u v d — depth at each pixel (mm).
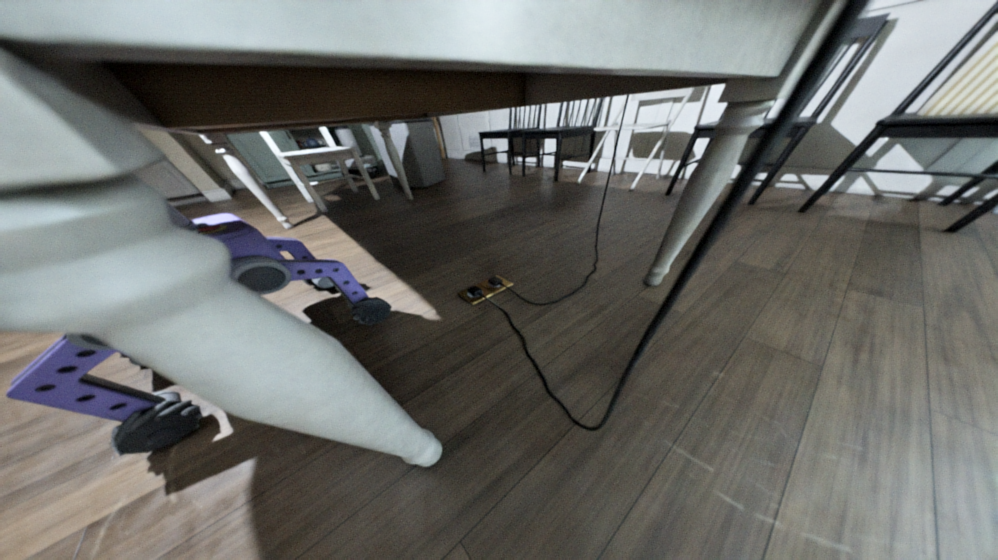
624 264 903
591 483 381
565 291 792
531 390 516
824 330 592
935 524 321
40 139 59
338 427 196
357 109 532
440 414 487
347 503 381
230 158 1212
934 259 797
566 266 920
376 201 1929
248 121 449
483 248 1097
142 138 103
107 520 384
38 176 61
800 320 623
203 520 376
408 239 1243
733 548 316
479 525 350
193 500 398
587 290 789
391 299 822
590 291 783
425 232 1307
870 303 655
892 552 304
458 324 699
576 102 2108
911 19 1013
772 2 254
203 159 2592
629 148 2017
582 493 371
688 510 348
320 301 842
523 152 2165
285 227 1508
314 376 157
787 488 360
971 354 515
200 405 541
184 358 112
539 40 131
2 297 74
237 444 466
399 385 548
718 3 203
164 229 100
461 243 1158
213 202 2328
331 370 169
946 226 972
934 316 604
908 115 960
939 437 399
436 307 770
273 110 460
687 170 1815
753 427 429
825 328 597
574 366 557
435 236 1252
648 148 1913
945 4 956
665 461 398
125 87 350
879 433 409
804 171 1427
